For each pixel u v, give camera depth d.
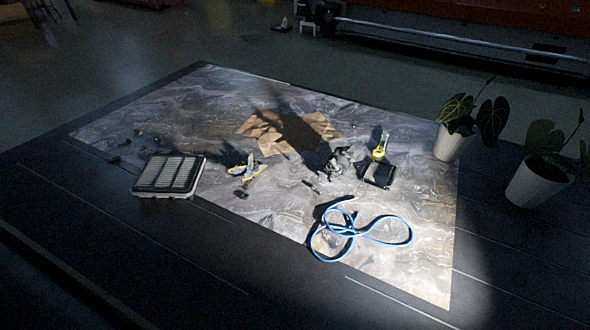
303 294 0.662
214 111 1.267
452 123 0.971
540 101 3.505
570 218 0.876
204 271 0.694
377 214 0.854
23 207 0.819
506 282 0.705
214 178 0.942
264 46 4.595
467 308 0.652
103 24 5.189
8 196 0.848
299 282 0.684
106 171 0.948
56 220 0.789
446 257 0.751
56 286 0.667
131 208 0.833
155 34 4.865
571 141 2.840
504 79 3.993
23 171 0.932
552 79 4.068
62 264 1.624
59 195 0.859
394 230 0.811
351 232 0.800
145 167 0.898
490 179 0.999
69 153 1.011
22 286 0.650
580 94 3.712
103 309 0.647
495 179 1.004
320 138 1.136
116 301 1.481
